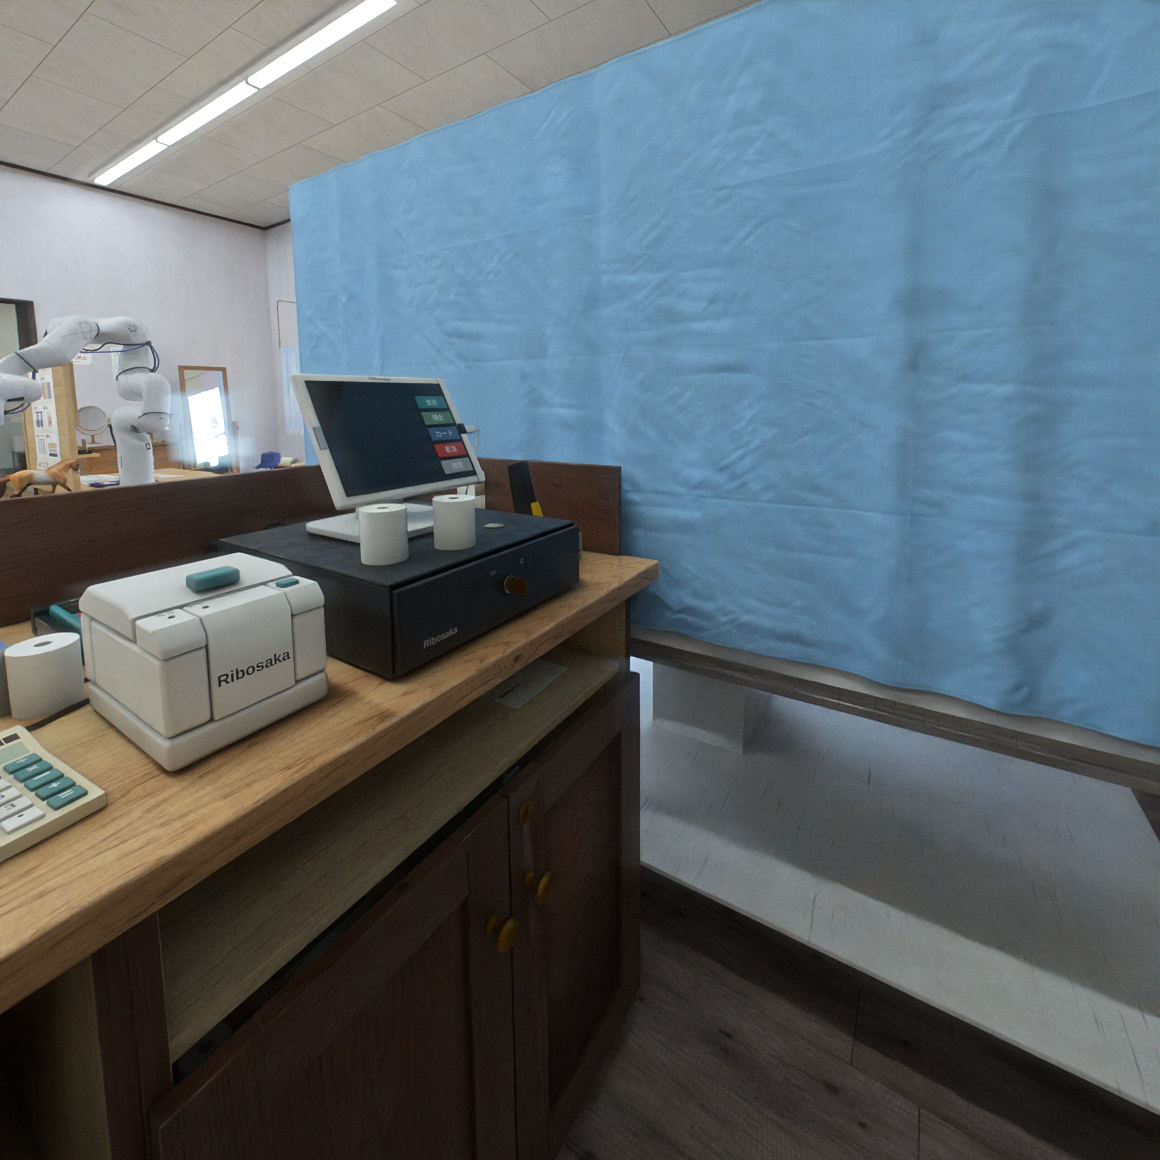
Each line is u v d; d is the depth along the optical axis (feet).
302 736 1.485
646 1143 2.841
